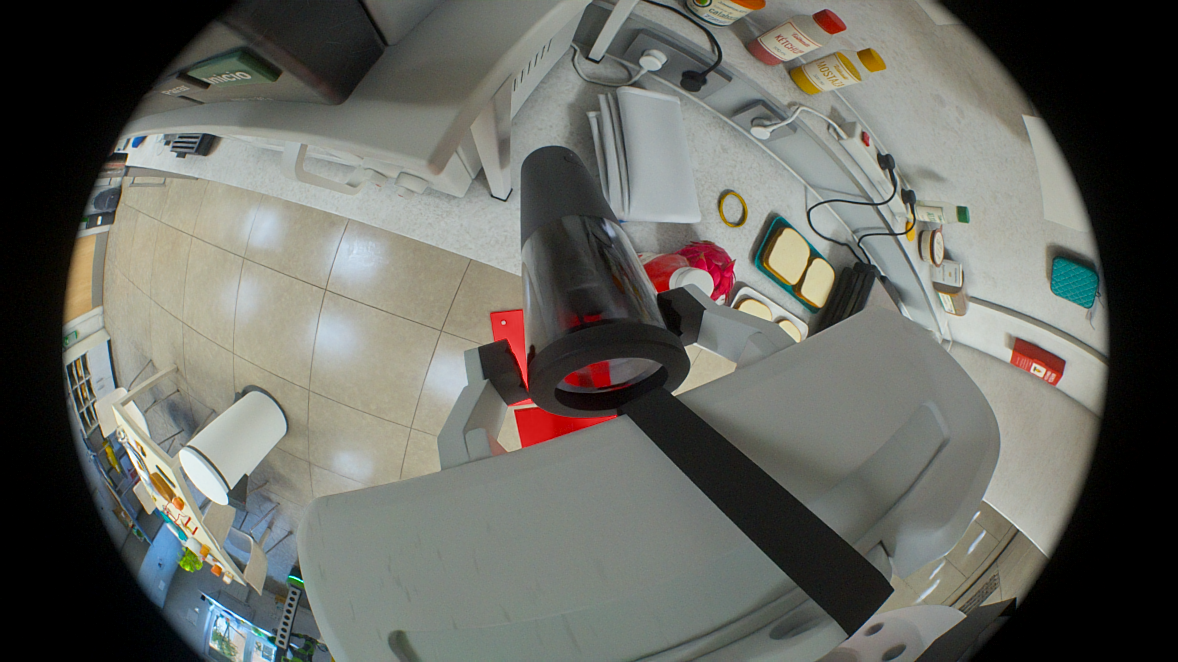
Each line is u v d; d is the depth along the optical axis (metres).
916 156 0.304
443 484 0.058
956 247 0.427
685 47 0.273
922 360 0.061
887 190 0.364
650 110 0.349
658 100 0.346
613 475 0.057
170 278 0.726
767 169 0.478
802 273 0.536
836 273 0.596
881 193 0.386
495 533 0.050
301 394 1.230
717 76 0.303
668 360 0.089
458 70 0.081
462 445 0.072
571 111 0.385
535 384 0.089
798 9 0.152
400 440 1.437
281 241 0.973
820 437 0.055
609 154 0.363
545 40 0.108
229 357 1.040
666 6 0.215
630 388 0.119
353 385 1.289
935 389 0.054
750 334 0.092
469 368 0.092
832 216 0.543
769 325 0.089
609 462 0.059
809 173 0.458
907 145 0.298
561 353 0.081
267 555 1.530
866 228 0.506
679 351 0.086
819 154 0.382
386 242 1.124
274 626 1.228
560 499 0.054
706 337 0.106
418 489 0.057
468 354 0.096
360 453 1.411
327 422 1.312
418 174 0.278
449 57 0.077
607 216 0.130
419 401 1.392
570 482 0.057
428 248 1.178
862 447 0.051
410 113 0.085
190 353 0.923
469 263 1.241
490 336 1.365
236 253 0.898
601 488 0.055
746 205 0.487
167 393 0.883
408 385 1.354
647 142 0.357
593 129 0.365
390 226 0.392
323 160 0.320
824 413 0.059
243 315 1.011
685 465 0.052
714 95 0.371
